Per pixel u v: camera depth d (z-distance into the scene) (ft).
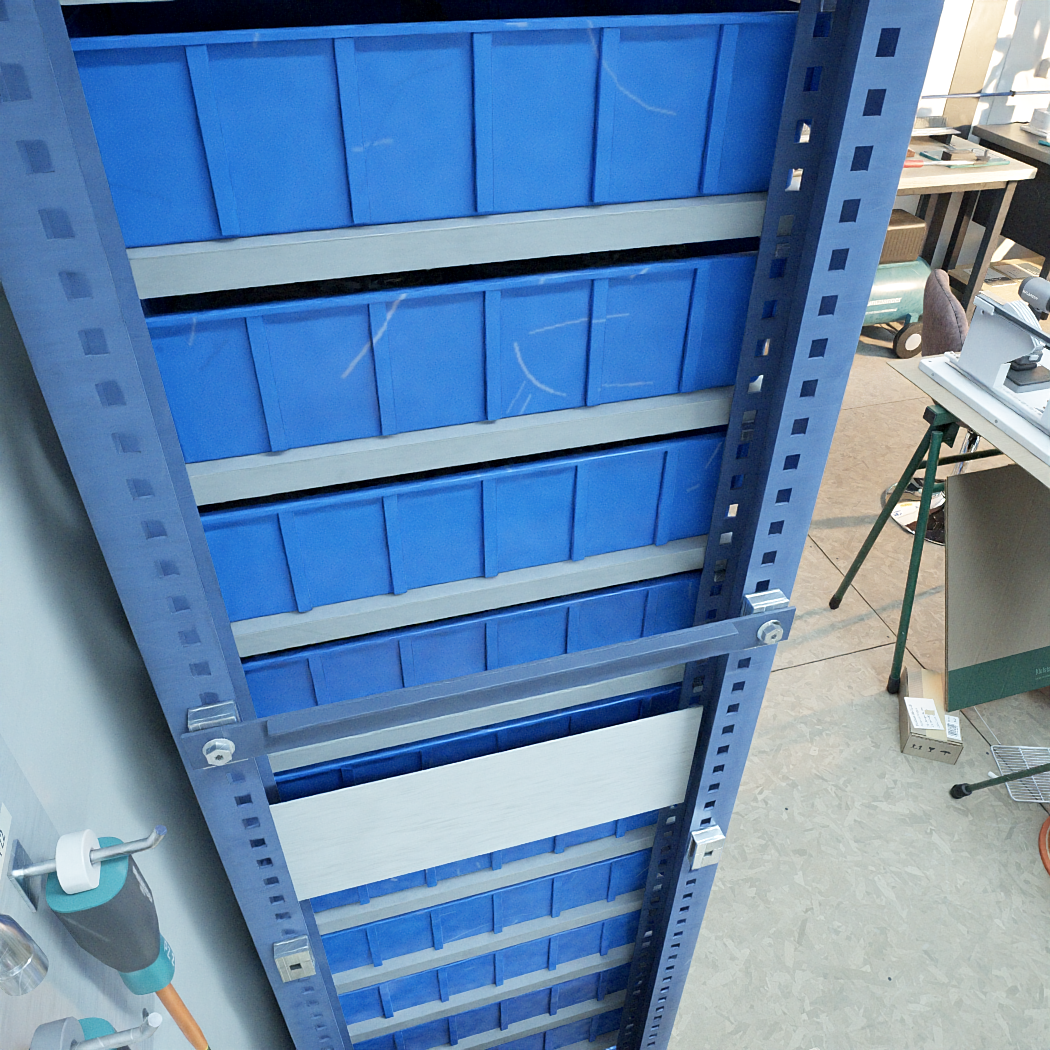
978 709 7.640
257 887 2.046
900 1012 5.616
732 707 2.272
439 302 1.526
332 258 1.396
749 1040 5.480
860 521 9.782
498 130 1.381
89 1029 0.980
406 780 2.101
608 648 1.794
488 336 1.580
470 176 1.414
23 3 0.940
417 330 1.547
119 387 1.409
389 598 1.901
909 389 12.209
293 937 2.220
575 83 1.370
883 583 8.955
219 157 1.276
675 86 1.417
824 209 1.389
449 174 1.402
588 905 3.033
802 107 1.453
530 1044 3.641
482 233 1.442
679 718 2.271
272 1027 3.182
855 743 7.341
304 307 1.446
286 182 1.339
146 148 1.254
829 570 9.110
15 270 1.101
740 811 6.812
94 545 1.924
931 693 7.449
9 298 1.123
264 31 1.194
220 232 1.357
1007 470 6.941
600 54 1.346
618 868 2.900
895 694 7.773
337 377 1.560
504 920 2.928
